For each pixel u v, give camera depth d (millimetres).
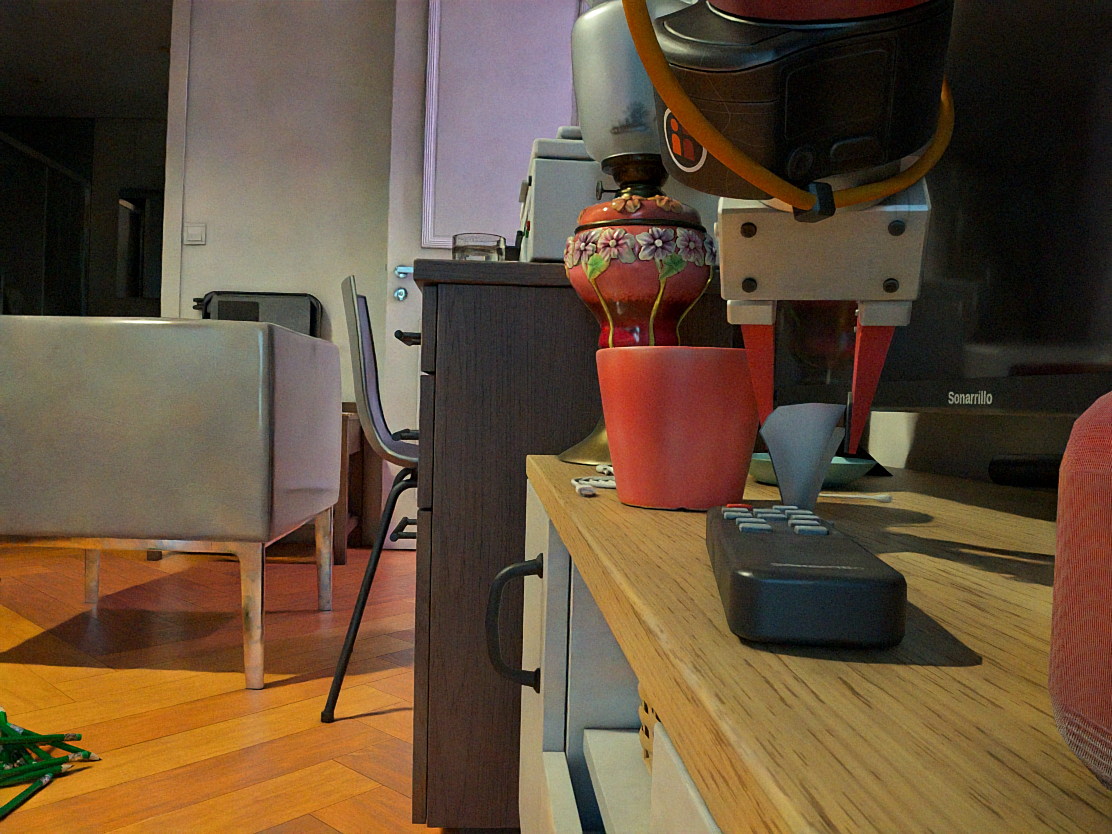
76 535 1660
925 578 322
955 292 487
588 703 663
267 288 3375
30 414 1644
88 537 1664
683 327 1070
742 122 271
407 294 3280
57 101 5432
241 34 3344
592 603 661
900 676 202
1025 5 420
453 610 1058
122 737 1423
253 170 3360
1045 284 405
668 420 504
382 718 1565
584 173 1054
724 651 221
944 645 229
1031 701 184
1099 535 124
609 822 520
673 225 855
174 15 3311
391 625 2216
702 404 500
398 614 2332
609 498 573
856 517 503
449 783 1063
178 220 3331
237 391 1659
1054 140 398
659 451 509
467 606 1059
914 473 872
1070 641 130
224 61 3342
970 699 186
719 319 1072
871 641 217
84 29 4322
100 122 5776
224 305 3266
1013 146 431
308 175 3376
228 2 3338
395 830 1152
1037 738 163
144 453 1654
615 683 664
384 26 3382
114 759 1334
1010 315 433
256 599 1687
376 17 3379
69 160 5767
